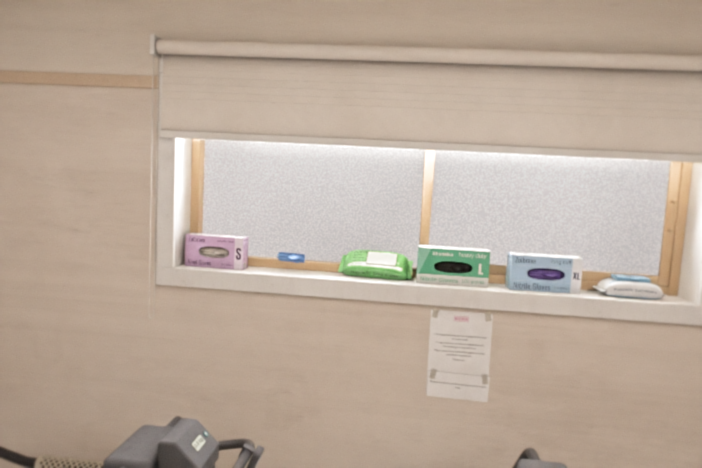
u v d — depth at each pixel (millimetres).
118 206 1977
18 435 2106
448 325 1890
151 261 1983
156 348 2012
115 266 2000
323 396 1962
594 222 1938
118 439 2063
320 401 1965
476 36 1792
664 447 1852
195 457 1531
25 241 2028
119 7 1909
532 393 1882
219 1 1870
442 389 1911
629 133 1747
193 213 2076
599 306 1813
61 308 2038
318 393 1963
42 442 2098
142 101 1931
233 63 1865
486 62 1744
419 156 2015
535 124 1775
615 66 1705
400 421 1940
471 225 1984
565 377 1865
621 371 1843
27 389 2083
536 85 1766
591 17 1750
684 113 1725
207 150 2097
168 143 1917
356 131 1838
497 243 1980
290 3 1846
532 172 1944
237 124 1878
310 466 1992
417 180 2024
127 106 1939
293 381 1969
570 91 1756
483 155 1956
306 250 2092
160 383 2024
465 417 1914
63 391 2068
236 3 1865
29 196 2010
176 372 2013
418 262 1903
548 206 1949
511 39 1782
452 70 1791
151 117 1867
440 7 1796
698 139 1727
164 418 2035
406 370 1921
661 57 1679
